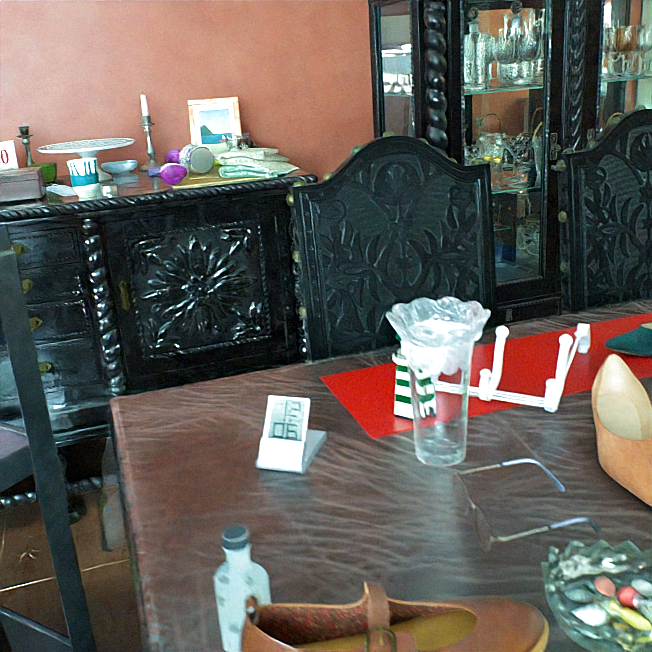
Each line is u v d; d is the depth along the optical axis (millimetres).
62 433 2218
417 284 1593
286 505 929
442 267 1605
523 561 799
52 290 2150
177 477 1009
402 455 1025
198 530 891
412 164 1541
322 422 1133
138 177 2412
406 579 784
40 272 2123
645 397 1021
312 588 781
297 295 2369
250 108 2803
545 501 900
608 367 1071
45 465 1354
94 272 2129
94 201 2052
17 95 2544
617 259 1748
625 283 1769
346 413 1156
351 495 940
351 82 2895
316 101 2874
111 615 1904
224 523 902
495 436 1057
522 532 846
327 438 1085
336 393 1222
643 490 871
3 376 2177
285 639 673
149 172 2453
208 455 1061
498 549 821
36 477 1341
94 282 2137
